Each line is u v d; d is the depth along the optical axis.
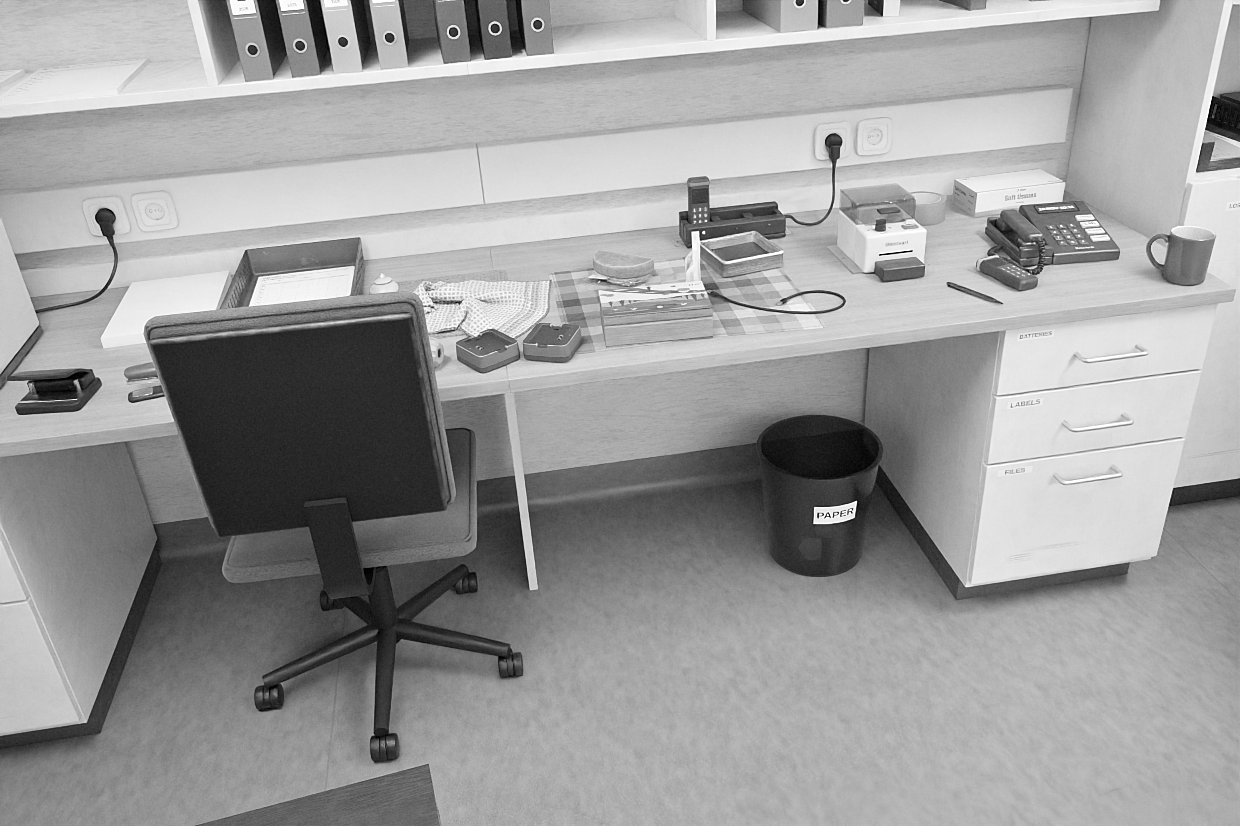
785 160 2.423
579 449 2.770
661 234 2.443
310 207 2.303
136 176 2.260
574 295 2.160
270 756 2.110
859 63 2.389
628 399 2.720
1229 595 2.358
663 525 2.714
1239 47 2.500
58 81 1.980
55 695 2.044
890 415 2.630
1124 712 2.080
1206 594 2.366
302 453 1.734
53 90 1.908
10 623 1.949
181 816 1.993
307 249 2.349
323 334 1.616
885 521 2.674
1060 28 2.424
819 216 2.486
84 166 2.233
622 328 1.921
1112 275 2.092
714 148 2.382
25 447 1.772
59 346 2.090
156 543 2.702
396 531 1.963
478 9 1.948
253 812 1.442
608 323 1.913
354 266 2.368
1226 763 1.959
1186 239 1.985
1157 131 2.240
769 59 2.353
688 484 2.862
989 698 2.133
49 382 1.871
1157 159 2.252
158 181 2.226
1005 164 2.555
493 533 2.727
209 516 1.819
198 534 2.709
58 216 2.228
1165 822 1.856
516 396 2.664
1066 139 2.561
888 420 2.648
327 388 1.671
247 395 1.659
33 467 2.022
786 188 2.493
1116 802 1.898
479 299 2.120
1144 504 2.253
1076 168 2.559
